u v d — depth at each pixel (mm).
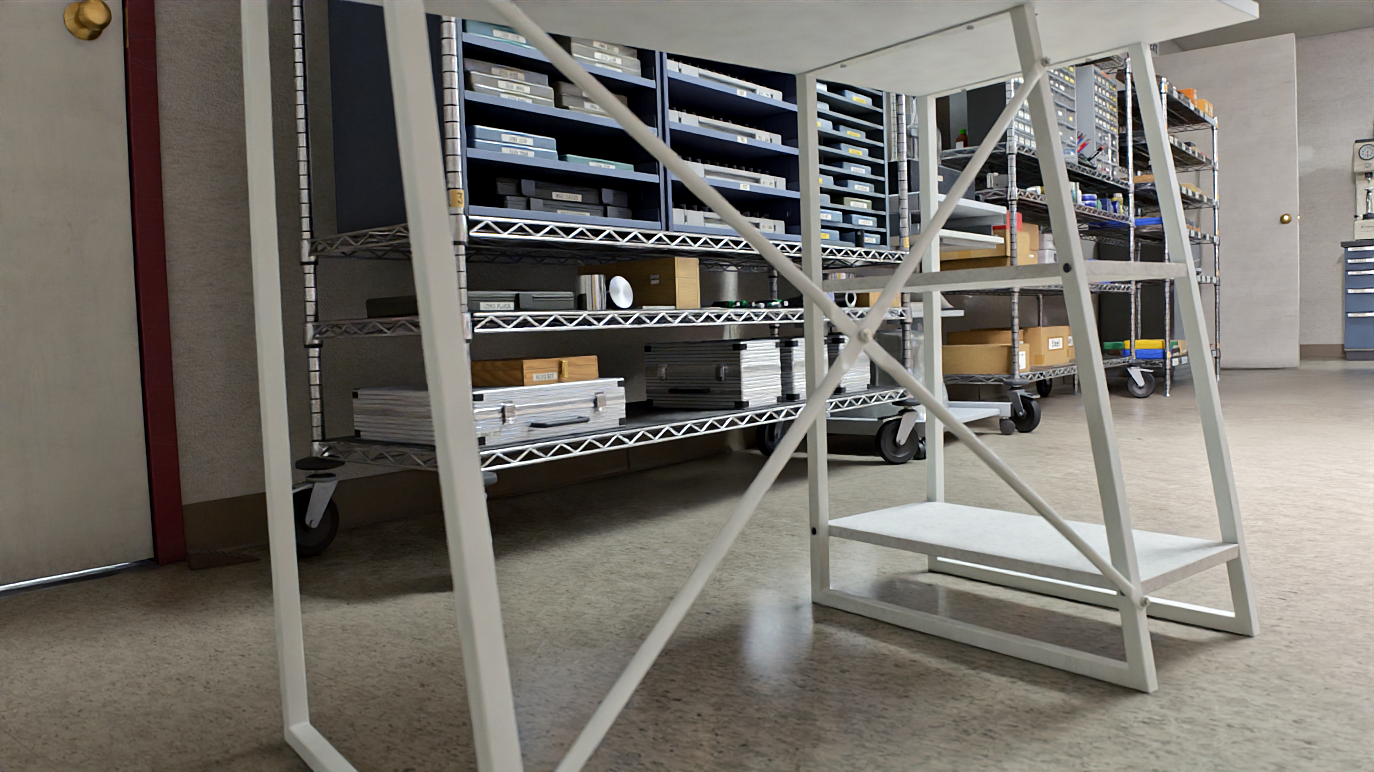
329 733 983
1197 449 2778
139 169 1719
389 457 1662
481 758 591
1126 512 1031
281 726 1003
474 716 595
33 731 994
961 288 1405
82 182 1656
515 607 1428
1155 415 3738
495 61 1707
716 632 1280
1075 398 4632
